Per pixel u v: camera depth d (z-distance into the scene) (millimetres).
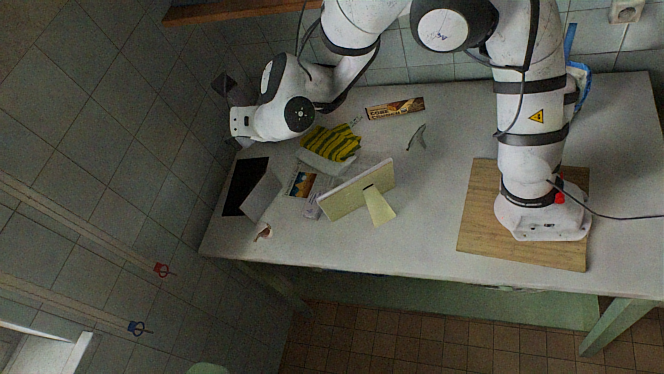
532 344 1683
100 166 1004
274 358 1867
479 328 1768
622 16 1073
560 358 1632
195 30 1310
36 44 855
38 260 872
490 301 1603
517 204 964
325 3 687
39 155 868
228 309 1522
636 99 1166
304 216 1246
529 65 630
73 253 945
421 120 1335
